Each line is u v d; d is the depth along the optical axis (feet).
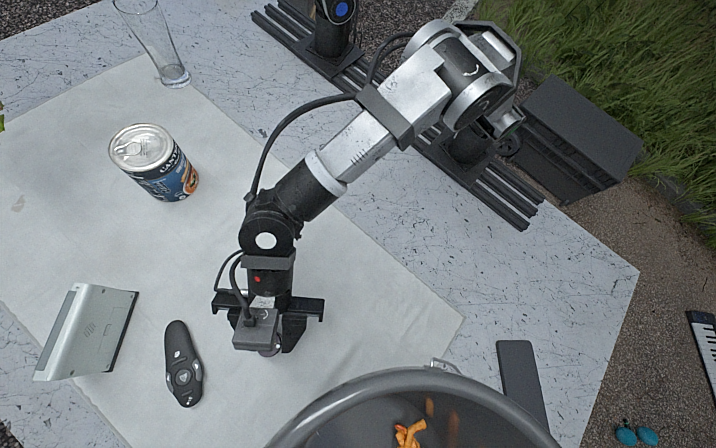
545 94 5.181
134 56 2.030
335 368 1.498
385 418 1.461
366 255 1.777
